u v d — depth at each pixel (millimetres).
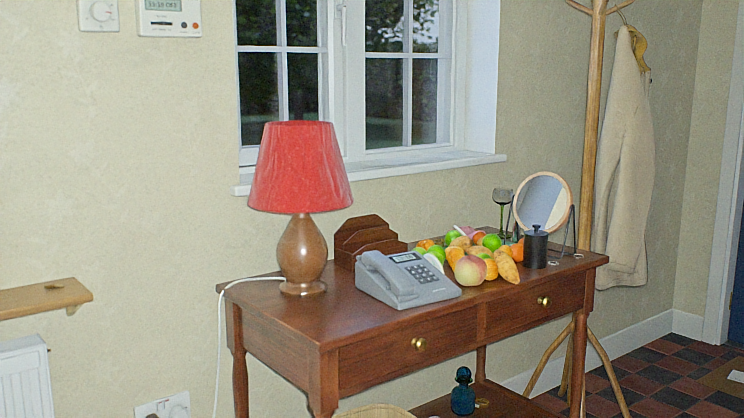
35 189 1453
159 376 1707
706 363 3051
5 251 1436
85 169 1511
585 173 2275
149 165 1600
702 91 3139
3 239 1430
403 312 1525
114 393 1640
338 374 1440
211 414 1821
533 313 1839
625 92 2156
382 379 1526
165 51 1579
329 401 1433
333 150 1558
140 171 1589
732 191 3080
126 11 1509
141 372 1675
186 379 1756
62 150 1474
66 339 1547
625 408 2441
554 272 1822
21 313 1337
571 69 2557
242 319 1702
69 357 1558
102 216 1552
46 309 1365
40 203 1464
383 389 2214
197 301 1739
